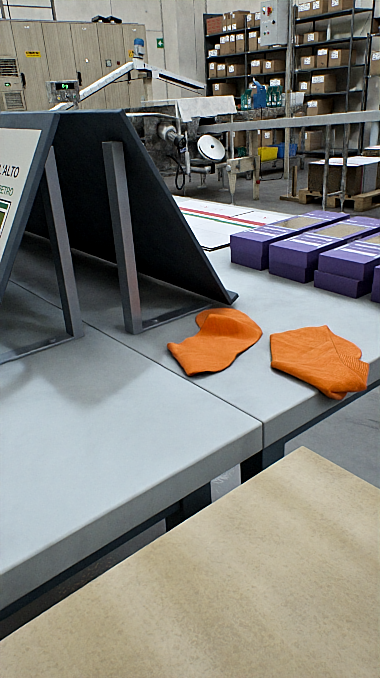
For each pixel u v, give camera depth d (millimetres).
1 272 631
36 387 626
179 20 10269
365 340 689
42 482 470
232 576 368
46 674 314
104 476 472
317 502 428
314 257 890
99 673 313
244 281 929
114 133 646
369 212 5120
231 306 825
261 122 5286
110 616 345
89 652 324
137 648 325
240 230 1236
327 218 1082
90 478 471
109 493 451
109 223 901
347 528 401
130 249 700
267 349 682
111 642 329
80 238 1087
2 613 453
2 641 335
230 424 534
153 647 325
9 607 456
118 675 311
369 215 5005
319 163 5375
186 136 5870
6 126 701
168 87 10990
